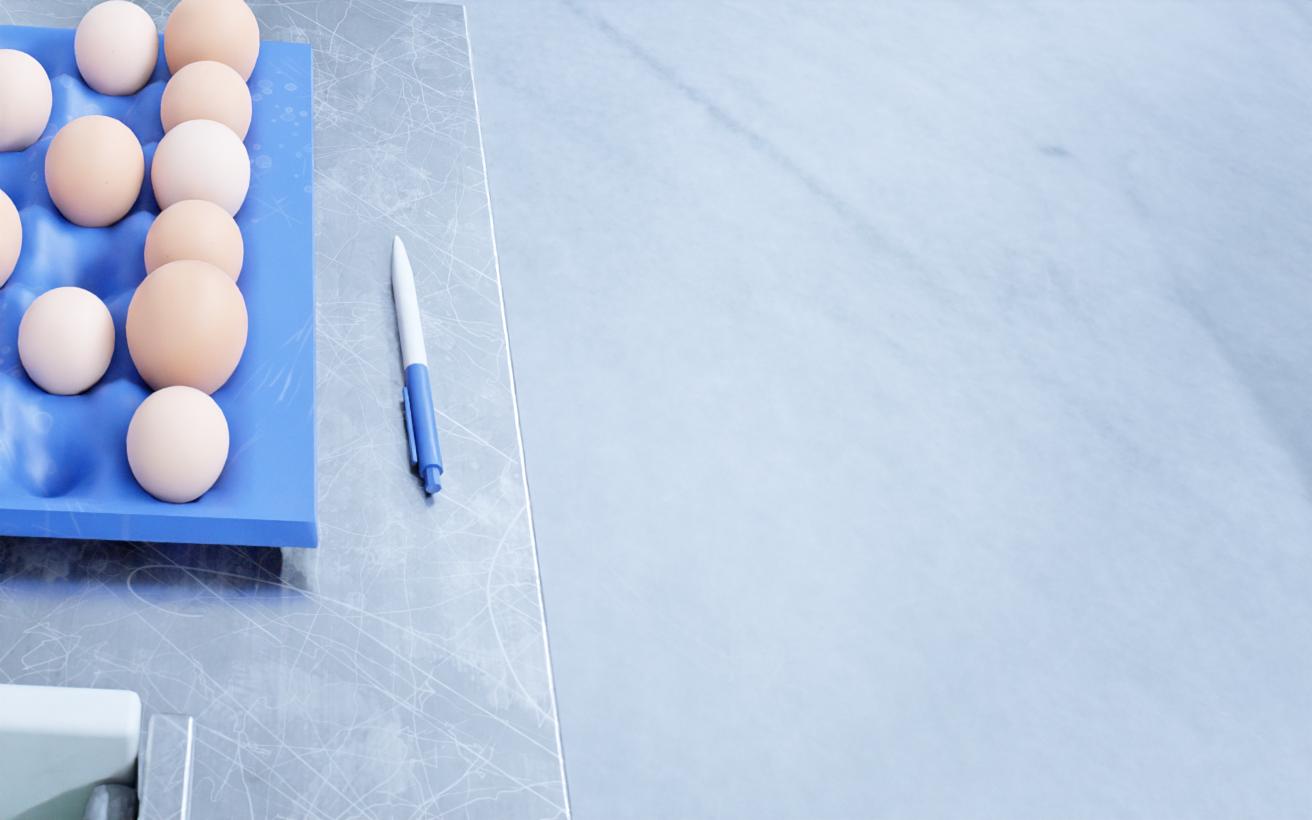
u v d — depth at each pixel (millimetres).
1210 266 1941
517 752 495
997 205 2007
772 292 1829
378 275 675
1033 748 1360
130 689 501
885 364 1744
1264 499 1626
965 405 1702
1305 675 1448
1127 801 1326
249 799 474
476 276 680
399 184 729
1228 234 1999
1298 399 1756
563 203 1933
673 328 1763
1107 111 2213
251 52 727
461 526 567
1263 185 2096
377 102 782
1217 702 1415
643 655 1404
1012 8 2433
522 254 1846
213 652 515
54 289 584
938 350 1771
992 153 2103
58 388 575
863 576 1498
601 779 1301
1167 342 1816
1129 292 1886
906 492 1591
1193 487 1631
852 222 1952
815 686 1393
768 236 1914
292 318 612
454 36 838
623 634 1420
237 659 514
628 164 2011
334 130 759
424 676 514
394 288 661
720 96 2159
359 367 629
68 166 638
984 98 2213
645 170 2004
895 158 2073
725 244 1894
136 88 737
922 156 2083
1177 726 1391
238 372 589
